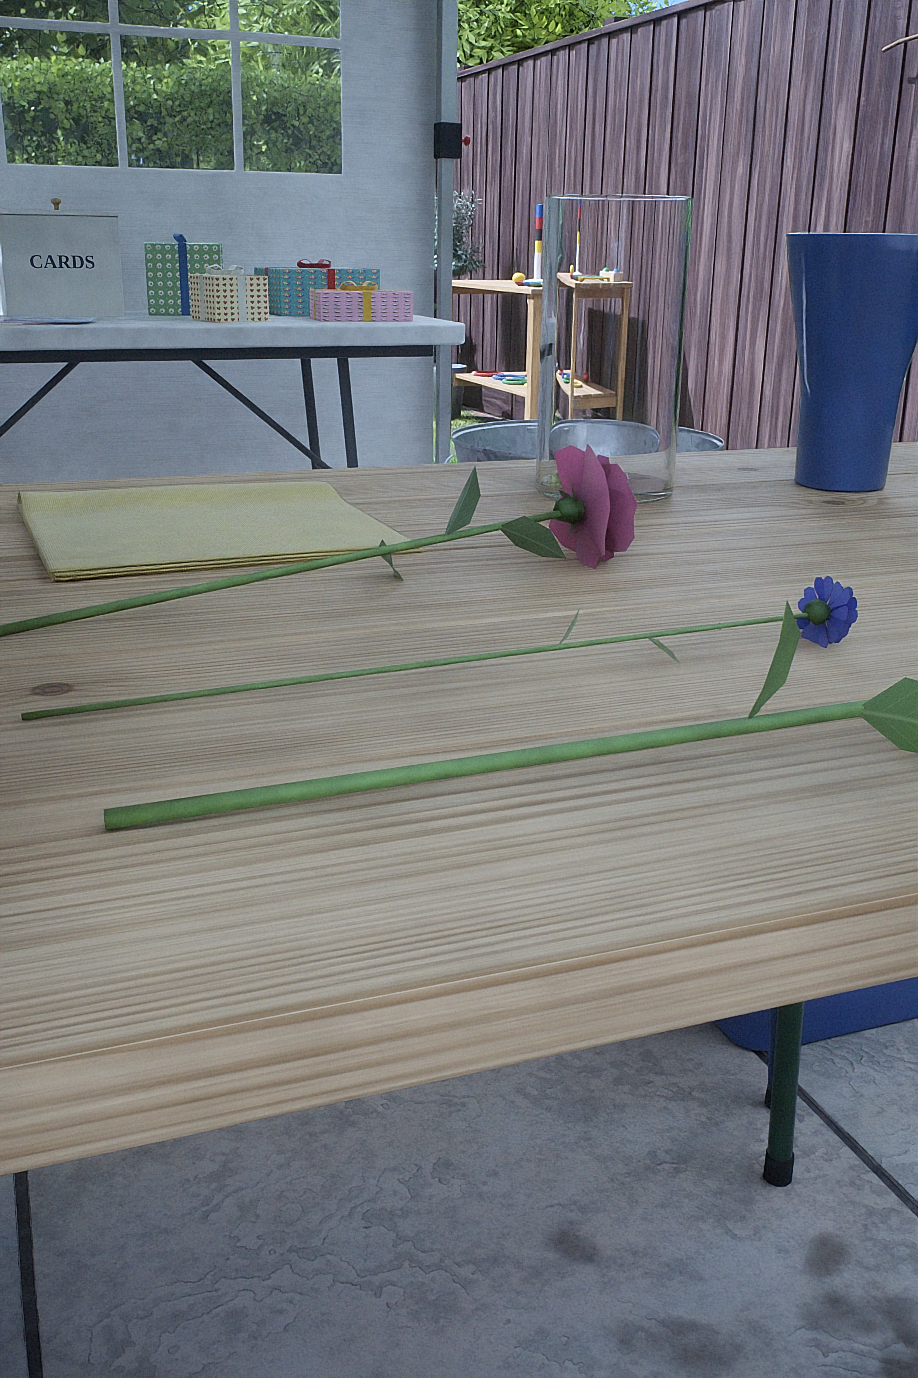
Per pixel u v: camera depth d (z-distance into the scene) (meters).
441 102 3.271
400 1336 1.137
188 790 0.401
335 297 2.675
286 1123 1.408
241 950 0.311
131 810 0.372
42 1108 0.272
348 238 3.370
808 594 0.566
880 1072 1.511
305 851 0.362
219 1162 1.348
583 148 5.881
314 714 0.466
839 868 0.357
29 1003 0.288
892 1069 1.516
